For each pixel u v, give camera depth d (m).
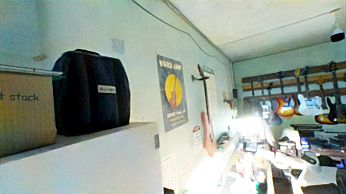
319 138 2.951
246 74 3.942
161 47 1.195
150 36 1.087
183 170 1.274
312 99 3.290
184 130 1.370
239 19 1.814
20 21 0.502
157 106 1.067
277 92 3.600
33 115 0.300
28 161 0.250
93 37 0.706
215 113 2.258
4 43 0.466
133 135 0.443
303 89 3.360
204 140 1.463
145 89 0.978
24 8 0.515
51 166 0.273
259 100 3.707
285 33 2.441
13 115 0.278
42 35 0.543
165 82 1.187
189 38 1.715
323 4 1.744
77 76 0.402
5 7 0.480
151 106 1.011
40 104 0.311
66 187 0.289
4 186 0.229
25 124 0.289
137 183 0.436
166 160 1.085
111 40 0.791
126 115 0.523
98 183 0.340
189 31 1.738
